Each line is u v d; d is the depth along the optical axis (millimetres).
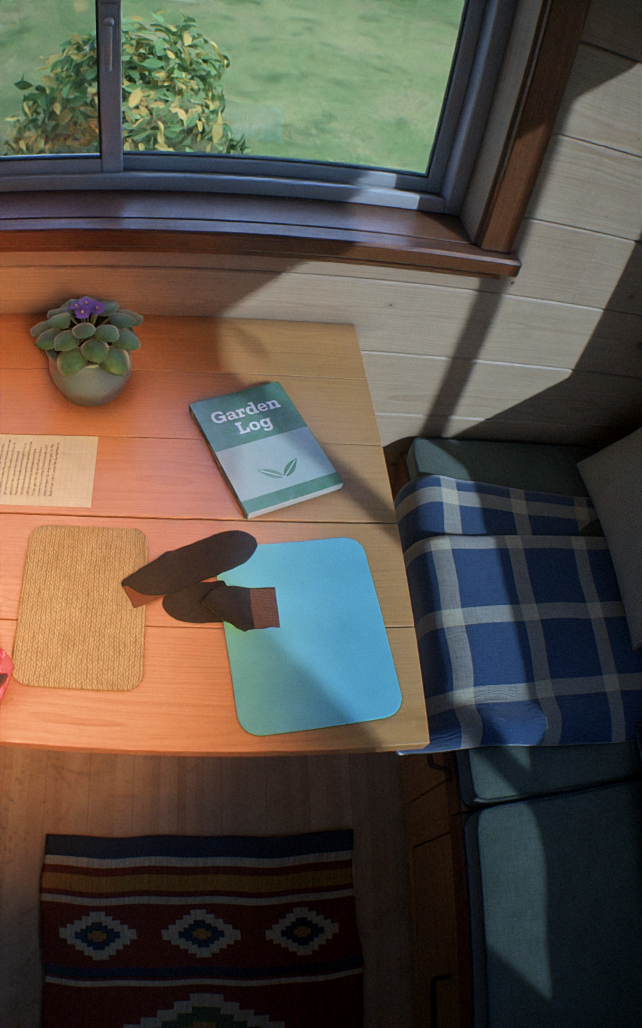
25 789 1406
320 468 994
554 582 1211
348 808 1397
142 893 1273
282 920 1239
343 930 1219
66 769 1440
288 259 1107
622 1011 711
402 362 1283
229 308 1195
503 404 1364
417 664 829
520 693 1074
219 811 1394
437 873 1100
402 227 1067
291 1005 1119
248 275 1137
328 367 1140
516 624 1156
